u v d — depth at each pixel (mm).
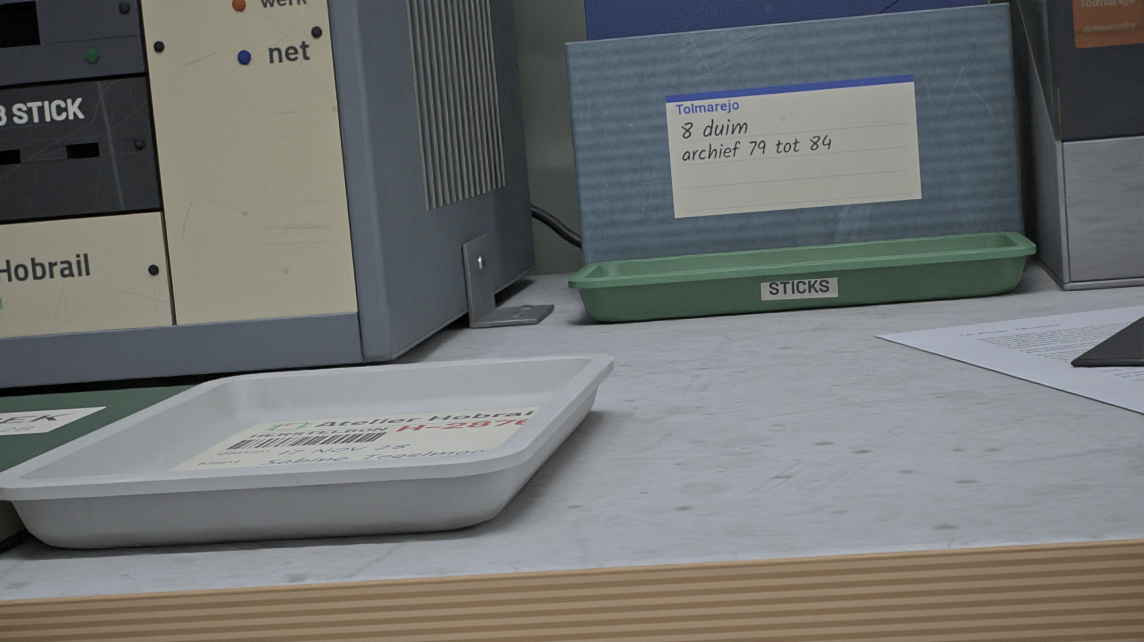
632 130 954
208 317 751
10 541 491
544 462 534
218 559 458
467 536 459
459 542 454
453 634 423
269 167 741
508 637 422
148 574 448
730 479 500
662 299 864
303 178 740
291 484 457
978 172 935
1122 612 404
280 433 606
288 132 738
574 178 1164
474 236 932
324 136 737
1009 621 408
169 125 744
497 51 1037
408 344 775
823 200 946
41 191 753
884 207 943
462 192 908
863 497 465
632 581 417
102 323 757
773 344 757
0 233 758
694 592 415
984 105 931
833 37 936
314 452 565
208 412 612
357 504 461
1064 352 665
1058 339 698
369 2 748
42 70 747
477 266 920
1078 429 527
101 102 746
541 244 1172
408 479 456
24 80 749
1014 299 835
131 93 744
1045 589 406
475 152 946
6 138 752
